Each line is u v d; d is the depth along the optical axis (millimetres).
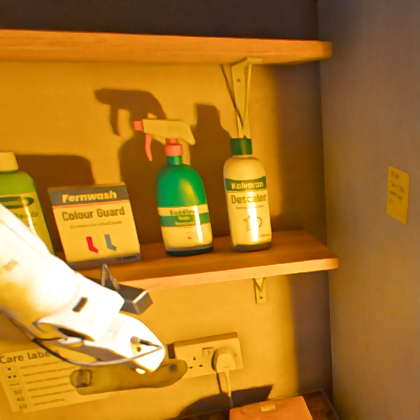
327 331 1287
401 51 672
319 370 1327
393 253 808
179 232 931
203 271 868
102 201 857
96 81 899
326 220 1141
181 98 958
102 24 869
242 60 833
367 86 798
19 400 1074
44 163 920
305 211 1137
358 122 859
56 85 880
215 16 925
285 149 1066
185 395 1214
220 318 1167
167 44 711
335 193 1045
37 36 656
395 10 669
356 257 985
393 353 880
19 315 557
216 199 1056
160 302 1101
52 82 876
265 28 962
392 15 680
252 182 926
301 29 985
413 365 805
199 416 1239
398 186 748
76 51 692
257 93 1003
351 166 928
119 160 962
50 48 666
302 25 983
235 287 1150
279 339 1246
